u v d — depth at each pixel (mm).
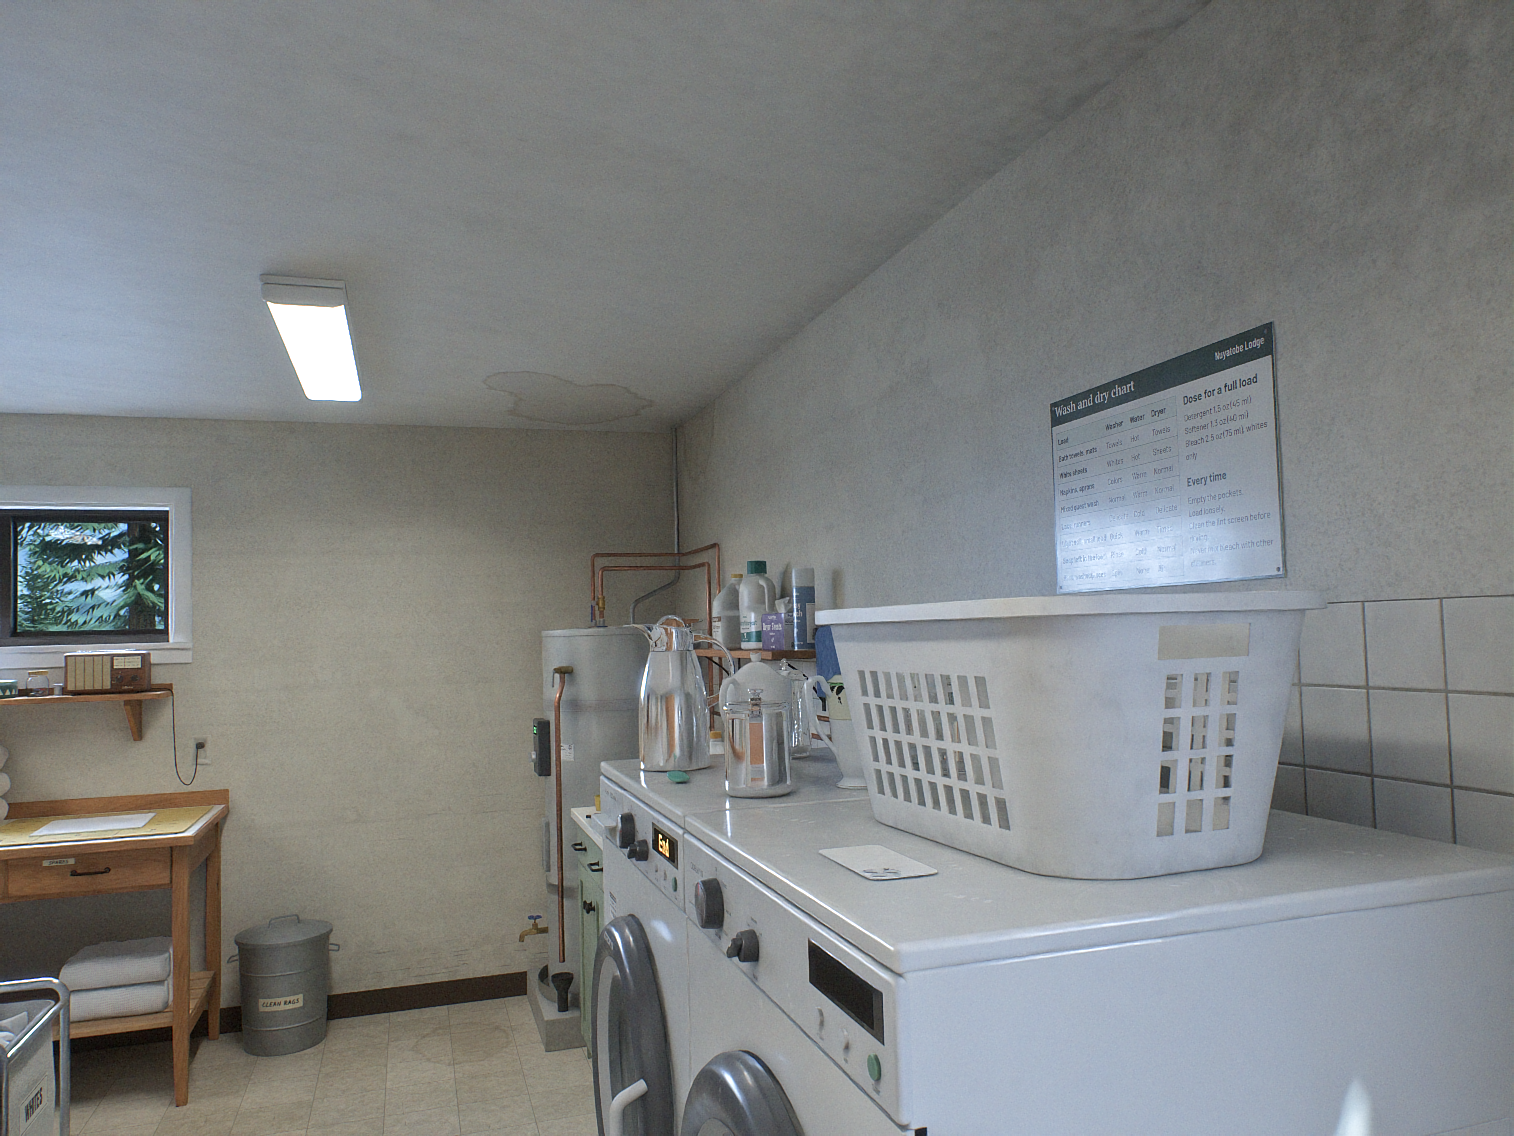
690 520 4704
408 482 4646
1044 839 1052
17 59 1704
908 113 1966
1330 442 1437
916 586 2616
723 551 4216
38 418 4233
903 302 2665
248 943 4064
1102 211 1900
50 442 4241
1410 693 1327
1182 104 1702
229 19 1612
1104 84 1880
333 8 1591
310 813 4459
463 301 2983
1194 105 1676
